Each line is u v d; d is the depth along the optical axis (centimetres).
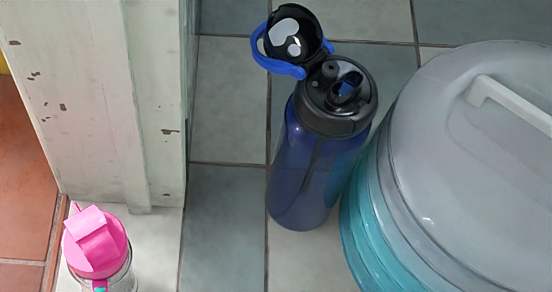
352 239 71.2
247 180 81.4
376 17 93.2
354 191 73.2
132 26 49.9
